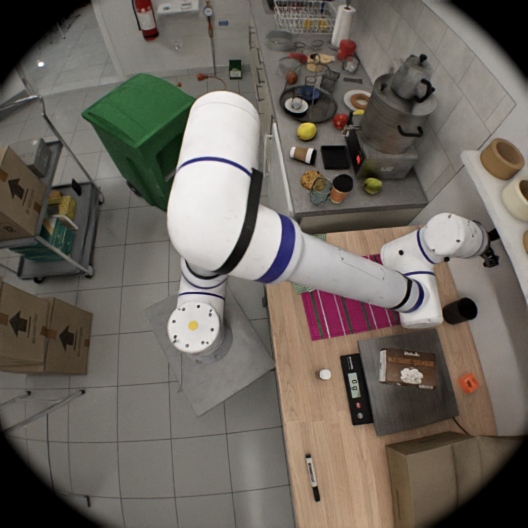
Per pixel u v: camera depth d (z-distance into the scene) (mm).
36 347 1239
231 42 2585
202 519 1360
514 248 565
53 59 3016
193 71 2808
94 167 2290
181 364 1037
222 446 1527
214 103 392
